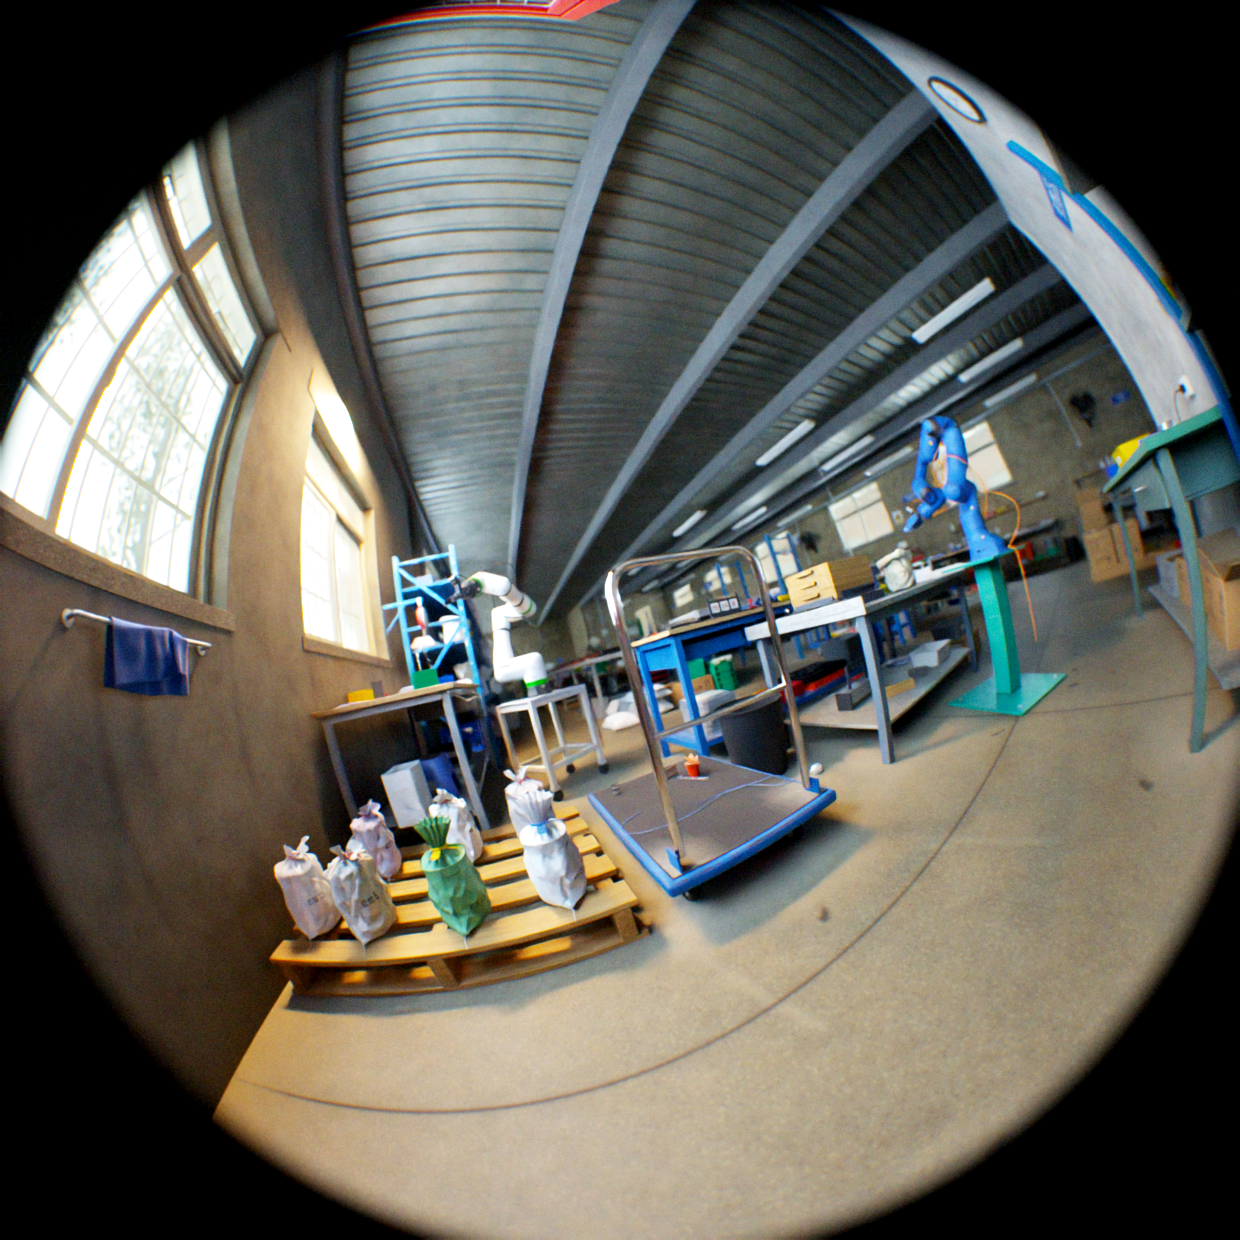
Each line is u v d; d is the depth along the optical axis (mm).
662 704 3683
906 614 3246
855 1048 212
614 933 689
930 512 1482
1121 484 478
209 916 262
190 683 499
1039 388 2846
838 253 1952
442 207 1185
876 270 2053
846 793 1050
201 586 658
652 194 1461
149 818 227
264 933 406
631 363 3503
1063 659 977
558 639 21088
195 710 498
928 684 1338
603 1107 214
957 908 373
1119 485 511
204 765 478
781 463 6881
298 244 651
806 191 1309
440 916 672
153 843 209
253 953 322
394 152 582
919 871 539
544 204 1426
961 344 2689
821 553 9717
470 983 522
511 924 639
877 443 6038
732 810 936
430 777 1488
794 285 2452
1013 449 3929
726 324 2892
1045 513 3663
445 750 2416
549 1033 392
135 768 235
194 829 356
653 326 2976
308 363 1212
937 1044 136
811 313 2890
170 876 213
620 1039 369
